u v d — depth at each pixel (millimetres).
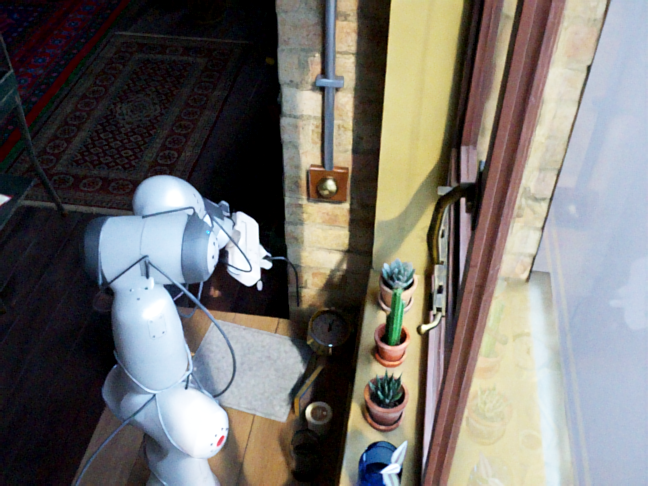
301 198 1628
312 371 1755
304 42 1355
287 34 1349
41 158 3879
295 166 1560
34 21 5102
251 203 3603
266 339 1825
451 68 1216
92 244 1093
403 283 1406
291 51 1374
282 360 1775
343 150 1515
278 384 1722
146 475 1552
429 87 1248
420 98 1266
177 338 1134
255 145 3976
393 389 1226
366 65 1369
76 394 2756
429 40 1188
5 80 2924
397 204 1439
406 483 1202
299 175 1580
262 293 3145
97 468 1564
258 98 4340
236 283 3191
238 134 4056
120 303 1081
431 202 1422
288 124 1491
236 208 3575
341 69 1383
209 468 1460
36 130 4095
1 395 2754
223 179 3750
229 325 1860
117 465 1570
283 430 1633
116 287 1104
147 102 4295
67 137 4026
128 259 1088
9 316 3052
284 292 3149
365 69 1376
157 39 4891
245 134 4056
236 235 1674
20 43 4857
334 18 1290
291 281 1821
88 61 4687
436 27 1171
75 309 3080
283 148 1535
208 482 1436
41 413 2693
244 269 1604
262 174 3780
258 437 1620
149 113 4205
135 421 1257
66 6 5282
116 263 1091
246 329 1849
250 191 3675
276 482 1538
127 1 5340
